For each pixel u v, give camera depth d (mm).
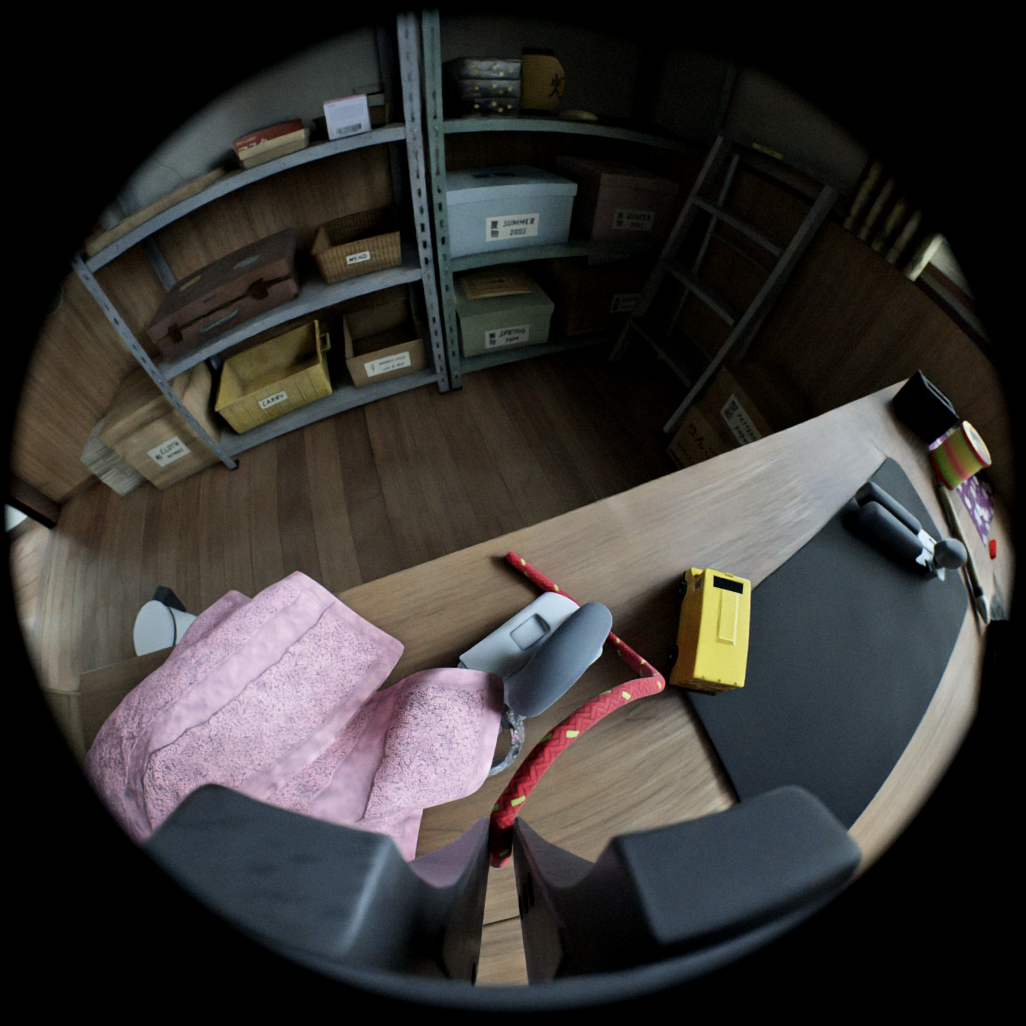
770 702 191
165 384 694
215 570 925
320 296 773
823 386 770
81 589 806
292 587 211
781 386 842
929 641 197
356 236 908
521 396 1276
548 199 782
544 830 160
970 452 244
